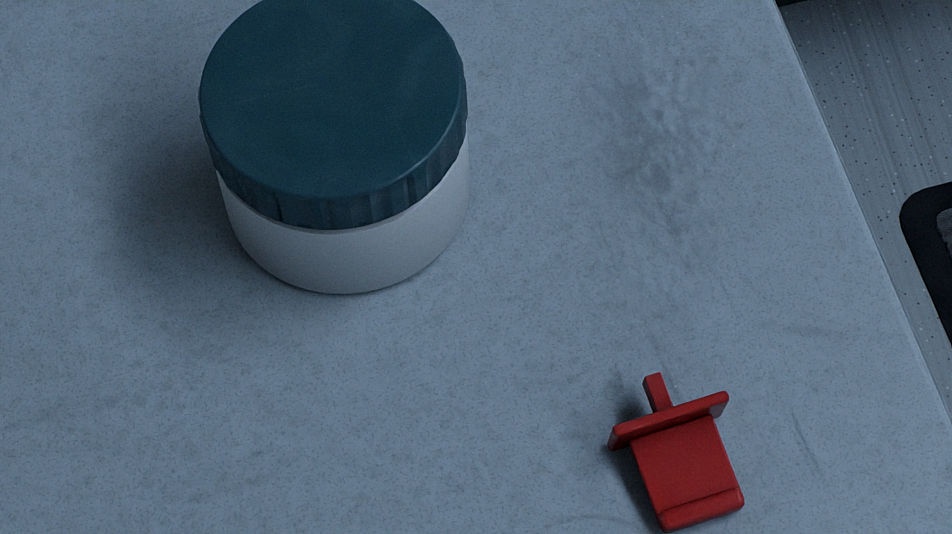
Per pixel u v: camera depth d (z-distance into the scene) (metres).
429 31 0.508
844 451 0.503
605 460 0.505
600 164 0.545
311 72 0.504
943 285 1.545
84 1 0.580
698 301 0.525
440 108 0.497
